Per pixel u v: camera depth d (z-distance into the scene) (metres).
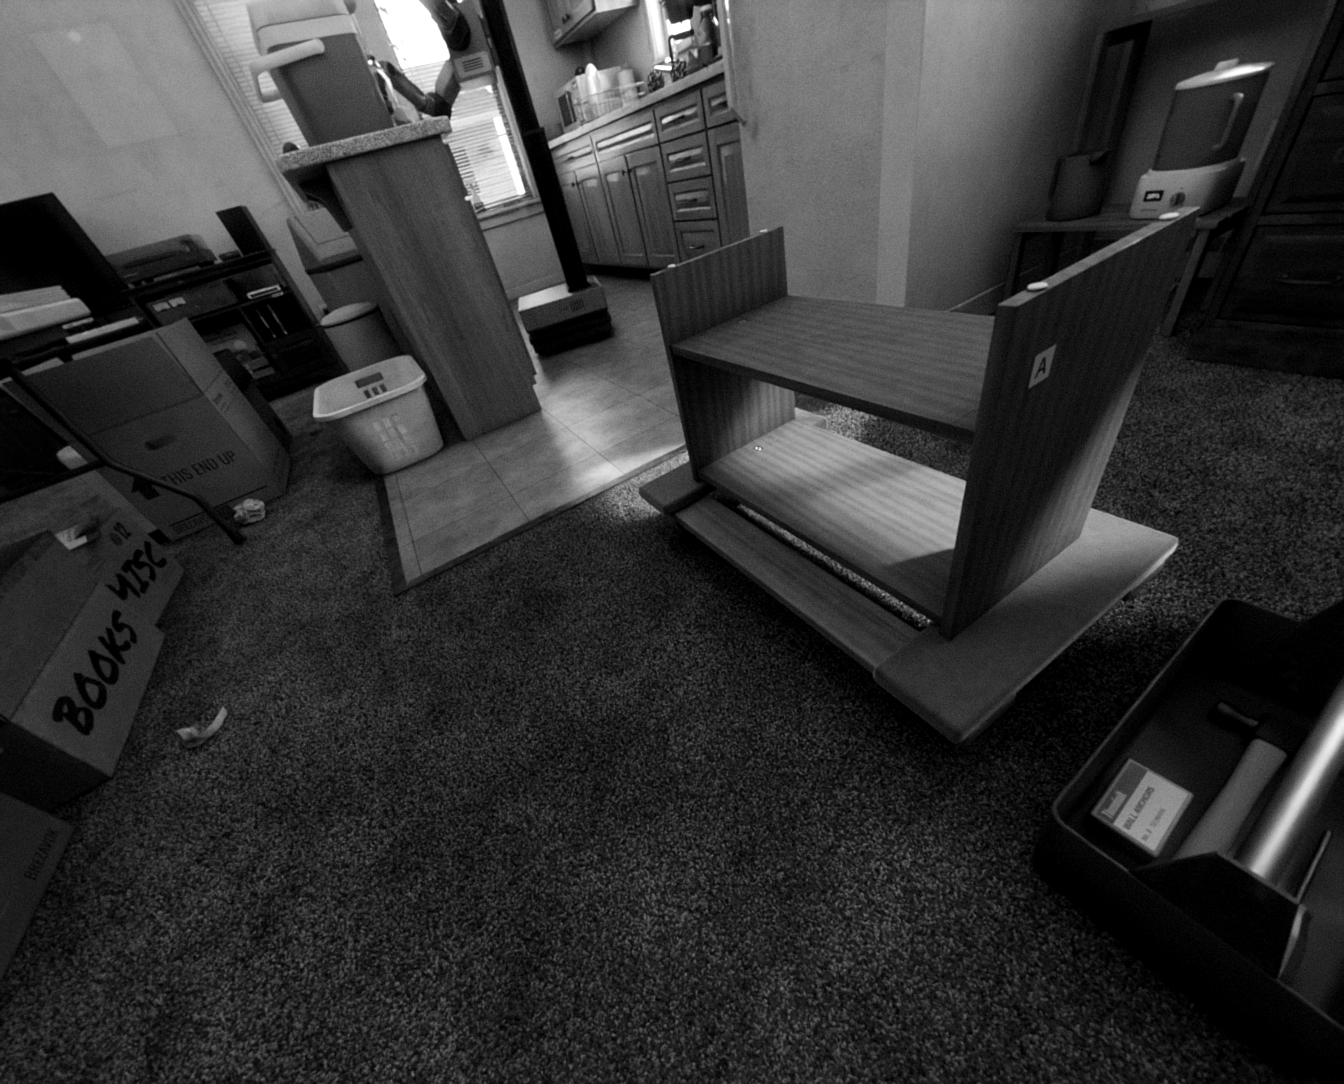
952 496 0.799
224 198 3.130
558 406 2.004
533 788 0.762
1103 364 0.509
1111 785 0.568
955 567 0.565
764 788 0.685
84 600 1.141
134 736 1.059
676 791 0.708
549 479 1.532
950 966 0.512
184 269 3.181
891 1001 0.498
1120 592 0.635
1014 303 0.392
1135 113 1.548
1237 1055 0.426
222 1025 0.612
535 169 2.237
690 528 0.995
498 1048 0.538
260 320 3.343
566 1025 0.540
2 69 2.554
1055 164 1.492
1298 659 0.576
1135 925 0.458
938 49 1.203
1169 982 0.466
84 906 0.779
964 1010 0.483
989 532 0.547
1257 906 0.351
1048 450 0.532
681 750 0.757
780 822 0.647
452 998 0.581
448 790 0.790
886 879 0.577
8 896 0.765
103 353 1.517
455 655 1.029
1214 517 0.869
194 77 2.865
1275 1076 0.414
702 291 0.870
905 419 0.532
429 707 0.933
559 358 2.534
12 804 0.826
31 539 1.139
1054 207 1.467
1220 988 0.414
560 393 2.119
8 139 2.654
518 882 0.663
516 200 3.946
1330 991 0.436
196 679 1.166
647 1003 0.544
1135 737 0.622
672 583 1.046
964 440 0.485
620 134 2.891
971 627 0.640
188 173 3.013
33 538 1.140
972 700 0.567
